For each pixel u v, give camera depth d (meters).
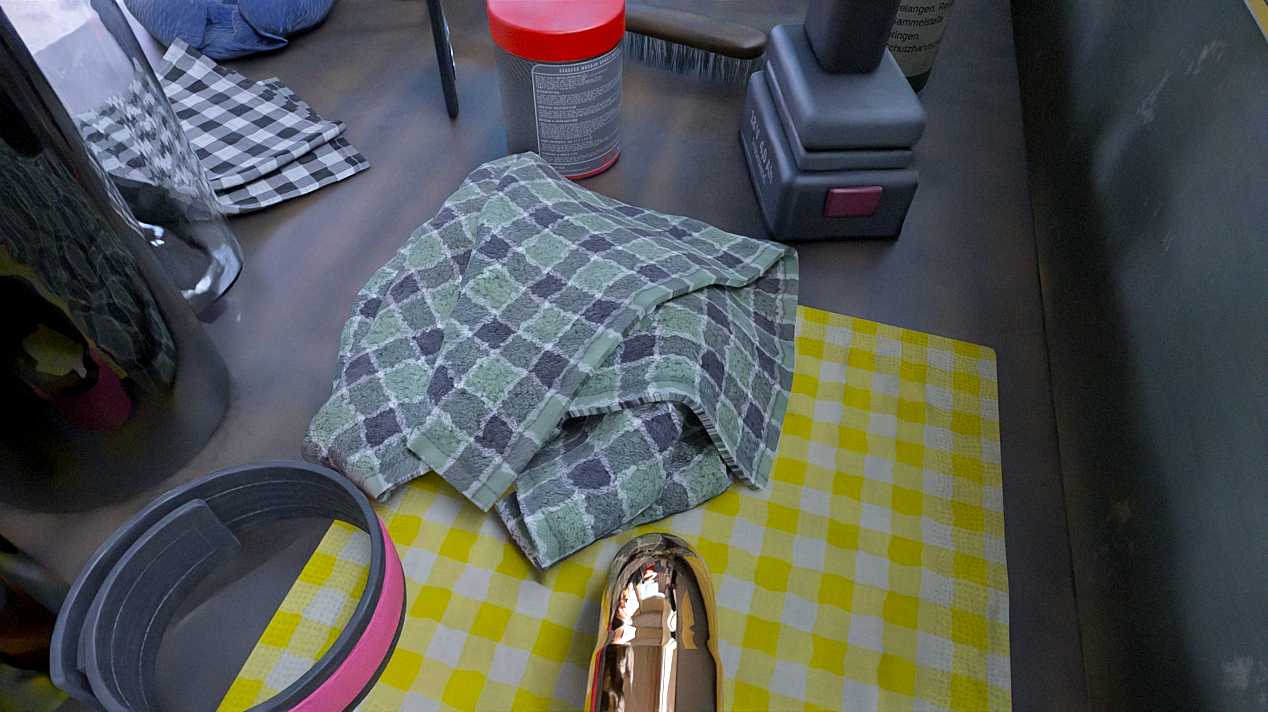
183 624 0.273
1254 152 0.327
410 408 0.302
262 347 0.361
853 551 0.293
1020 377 0.357
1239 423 0.295
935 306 0.387
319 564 0.288
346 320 0.374
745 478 0.302
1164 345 0.362
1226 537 0.288
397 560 0.269
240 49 0.527
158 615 0.266
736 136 0.489
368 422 0.294
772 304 0.379
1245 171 0.331
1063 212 0.536
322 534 0.297
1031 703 0.260
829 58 0.380
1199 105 0.383
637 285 0.314
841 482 0.316
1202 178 0.364
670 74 0.540
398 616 0.263
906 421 0.337
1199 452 0.316
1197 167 0.371
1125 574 0.350
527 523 0.262
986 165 0.471
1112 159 0.473
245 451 0.322
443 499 0.307
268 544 0.294
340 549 0.292
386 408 0.299
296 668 0.262
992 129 0.499
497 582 0.284
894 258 0.412
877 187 0.385
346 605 0.277
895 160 0.383
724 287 0.364
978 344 0.370
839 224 0.406
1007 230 0.429
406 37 0.569
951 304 0.389
